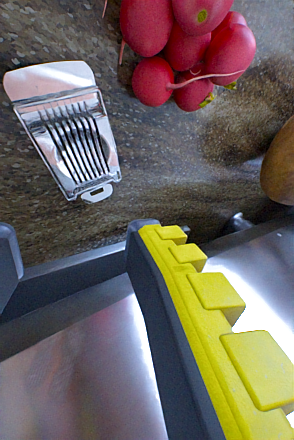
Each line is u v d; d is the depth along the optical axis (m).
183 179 0.309
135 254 0.058
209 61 0.152
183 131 0.242
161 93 0.158
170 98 0.204
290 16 0.224
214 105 0.244
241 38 0.139
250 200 0.552
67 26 0.133
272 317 0.232
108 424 0.130
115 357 0.158
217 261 0.285
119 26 0.147
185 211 0.386
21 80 0.134
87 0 0.131
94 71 0.154
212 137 0.281
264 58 0.241
